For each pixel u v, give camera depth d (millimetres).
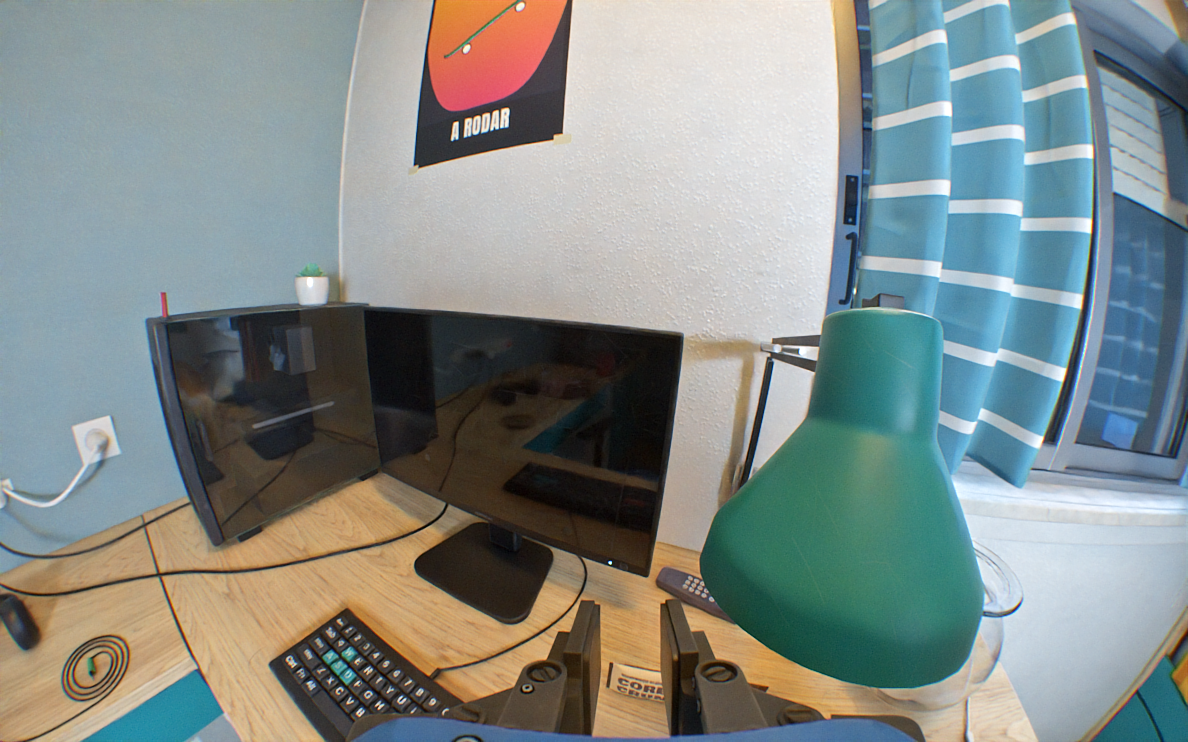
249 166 563
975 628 66
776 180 435
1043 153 213
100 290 328
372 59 683
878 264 345
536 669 73
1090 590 269
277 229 668
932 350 98
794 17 360
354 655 315
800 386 480
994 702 207
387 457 583
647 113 483
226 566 394
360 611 399
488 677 342
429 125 647
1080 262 194
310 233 753
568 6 481
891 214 319
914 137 270
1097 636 244
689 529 597
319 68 633
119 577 269
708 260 499
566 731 64
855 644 73
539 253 605
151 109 325
